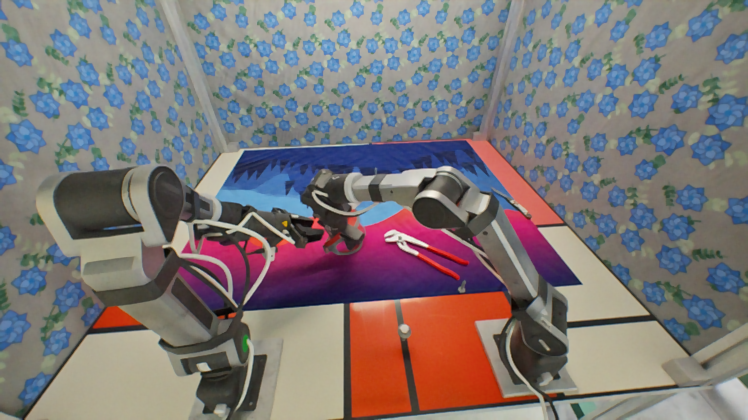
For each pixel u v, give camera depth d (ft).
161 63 2.865
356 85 3.706
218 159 3.881
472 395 1.605
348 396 1.608
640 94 1.987
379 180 1.514
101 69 2.165
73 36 1.958
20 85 1.626
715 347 1.544
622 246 2.188
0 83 1.534
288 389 1.639
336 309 2.045
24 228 1.606
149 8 2.735
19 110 1.614
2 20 1.559
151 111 2.682
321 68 3.540
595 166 2.391
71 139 1.904
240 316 1.349
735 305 1.546
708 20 1.591
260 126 3.952
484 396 1.601
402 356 1.779
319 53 3.431
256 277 2.277
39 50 1.737
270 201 3.093
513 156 3.609
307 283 2.225
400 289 2.172
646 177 1.979
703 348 1.703
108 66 2.230
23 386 1.559
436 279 2.243
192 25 3.150
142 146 2.542
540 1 2.948
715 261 1.622
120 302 0.883
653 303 1.980
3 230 1.510
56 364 1.732
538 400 1.582
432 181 1.375
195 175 3.362
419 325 1.941
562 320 1.422
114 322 1.983
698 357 1.626
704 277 1.678
